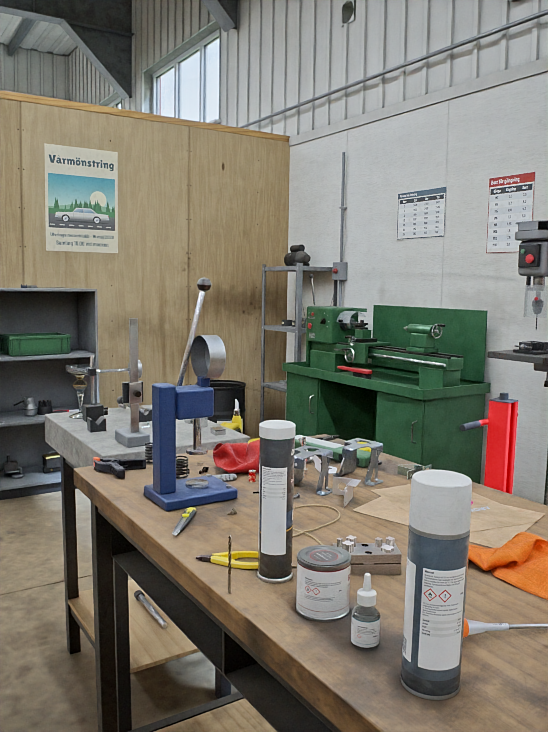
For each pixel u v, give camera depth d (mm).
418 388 3661
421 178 4072
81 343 4429
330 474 1519
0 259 4162
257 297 5250
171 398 1269
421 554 673
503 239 3576
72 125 4312
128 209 4589
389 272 4365
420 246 4113
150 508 1267
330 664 749
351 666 745
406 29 4120
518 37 3438
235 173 5019
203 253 4946
